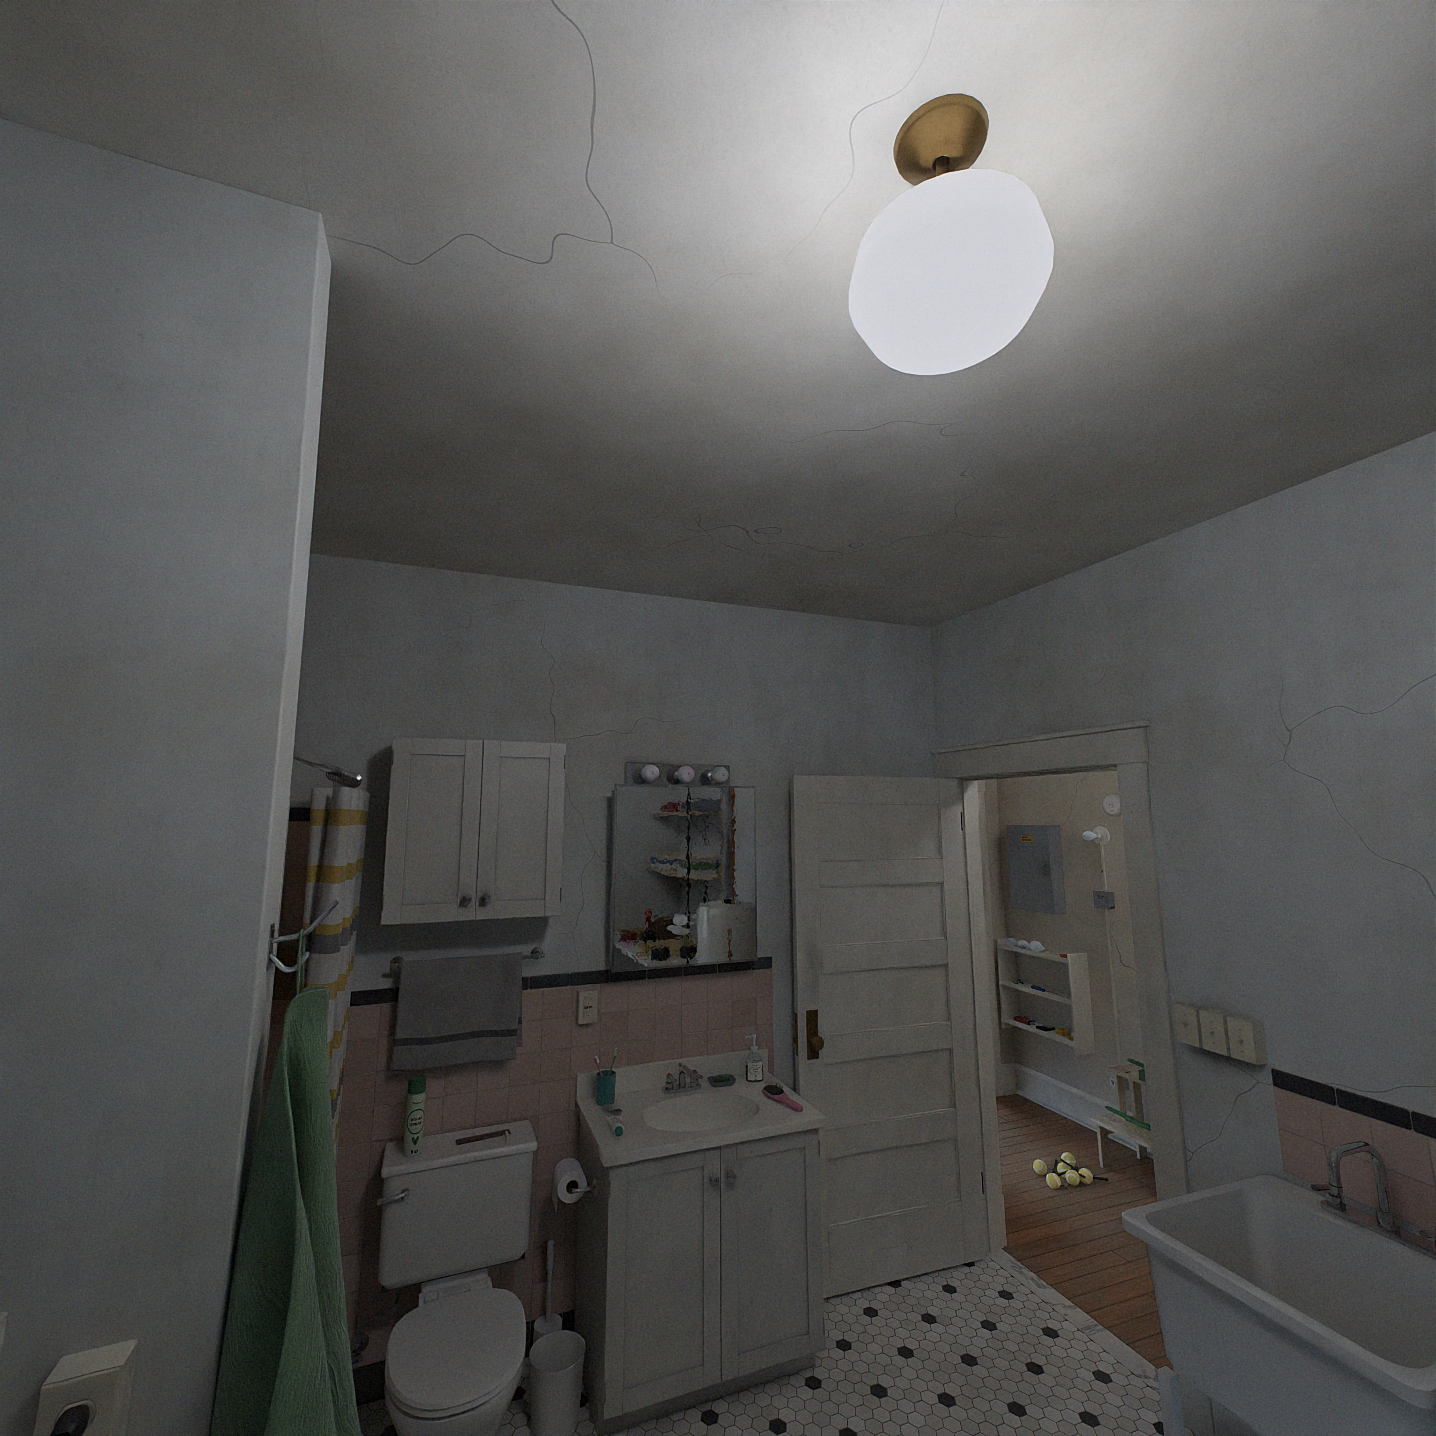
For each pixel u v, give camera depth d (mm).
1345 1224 1752
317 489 2065
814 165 1050
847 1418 2219
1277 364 1517
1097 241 1191
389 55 905
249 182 1083
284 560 1044
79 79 942
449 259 1223
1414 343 1459
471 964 2492
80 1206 871
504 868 2451
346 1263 2309
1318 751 1973
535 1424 2153
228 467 1034
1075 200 1113
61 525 953
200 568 1004
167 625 981
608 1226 2173
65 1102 878
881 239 906
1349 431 1781
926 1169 2964
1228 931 2167
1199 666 2287
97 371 992
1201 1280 1622
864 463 1913
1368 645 1883
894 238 891
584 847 2770
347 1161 2345
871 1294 2778
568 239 1180
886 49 897
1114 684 2568
